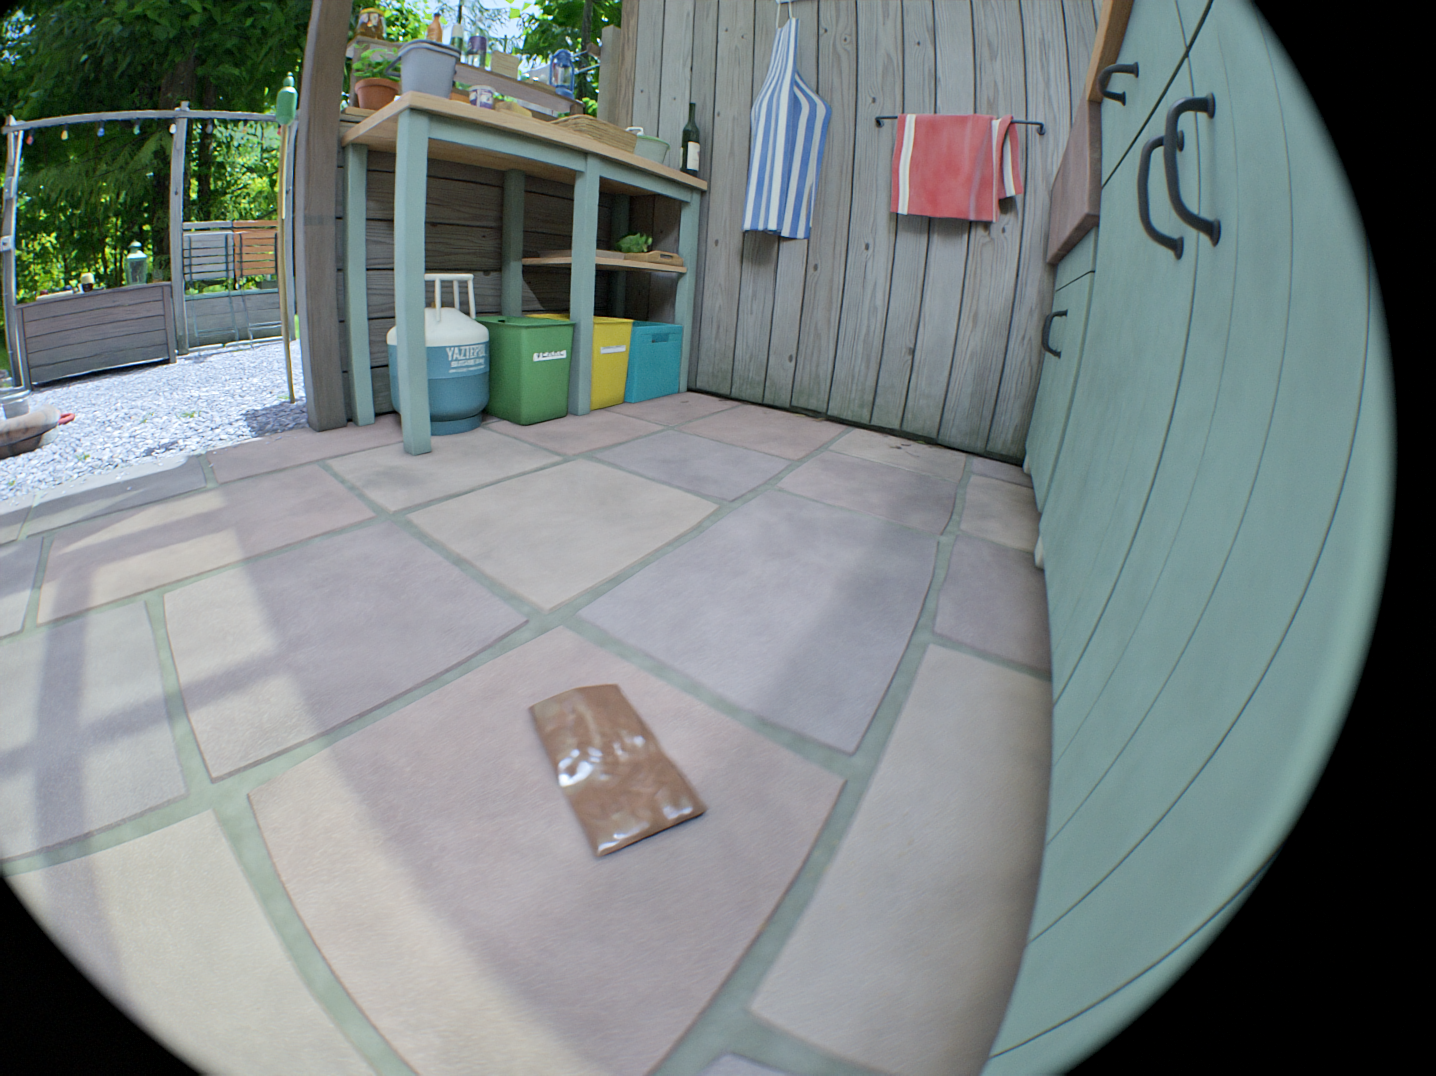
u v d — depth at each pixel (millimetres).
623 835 351
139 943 151
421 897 284
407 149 988
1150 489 300
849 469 1290
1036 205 1189
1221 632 143
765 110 1569
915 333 1536
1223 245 189
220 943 191
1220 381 198
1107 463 437
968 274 1382
